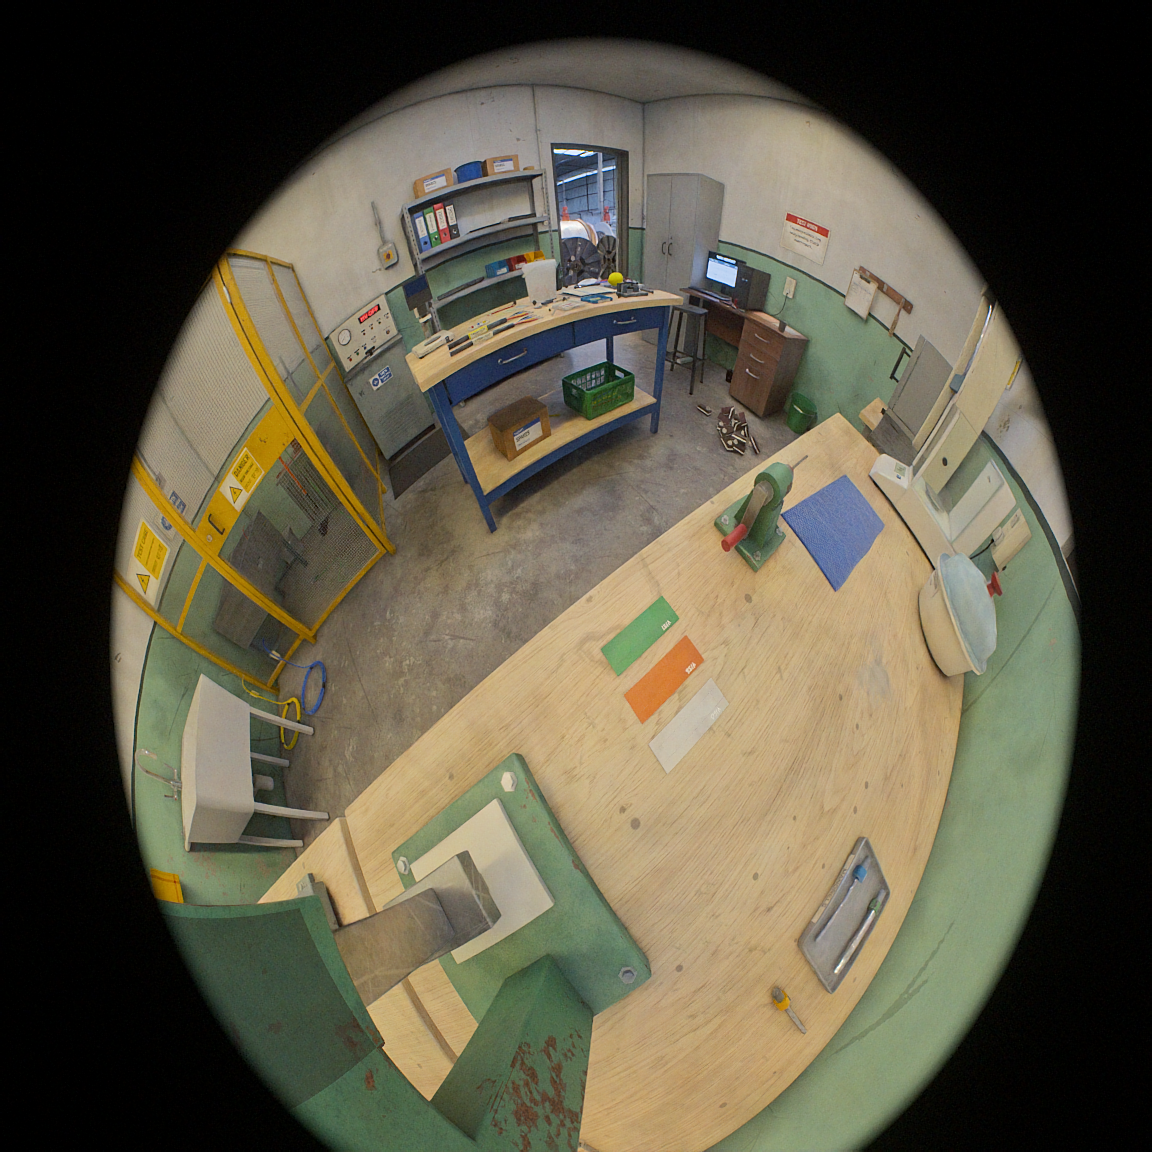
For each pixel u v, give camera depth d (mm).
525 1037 91
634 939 211
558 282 1039
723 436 1719
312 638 1316
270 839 648
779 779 254
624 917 220
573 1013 141
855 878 187
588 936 192
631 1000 185
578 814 259
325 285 622
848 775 243
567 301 893
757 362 1583
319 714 1172
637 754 276
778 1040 133
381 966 66
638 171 1050
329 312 813
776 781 254
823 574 341
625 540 1439
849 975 143
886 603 320
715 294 1556
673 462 1659
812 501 394
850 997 127
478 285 1389
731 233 1155
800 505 389
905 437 608
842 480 424
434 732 290
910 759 230
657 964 199
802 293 1110
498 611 1331
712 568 348
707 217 1079
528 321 792
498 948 187
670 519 1482
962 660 197
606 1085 138
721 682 297
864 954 149
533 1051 86
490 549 1469
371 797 261
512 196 982
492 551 1463
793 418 1799
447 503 1643
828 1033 113
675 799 259
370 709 1181
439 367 718
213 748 346
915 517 349
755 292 1320
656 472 1624
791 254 923
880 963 132
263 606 881
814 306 1105
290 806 955
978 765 136
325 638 1355
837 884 193
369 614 1385
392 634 1325
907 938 119
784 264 1040
